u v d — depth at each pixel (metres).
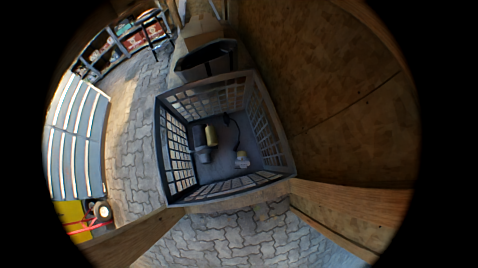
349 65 0.138
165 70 0.941
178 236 0.573
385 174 0.078
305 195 0.342
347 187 0.153
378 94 0.086
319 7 0.102
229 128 0.541
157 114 0.281
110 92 0.937
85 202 0.358
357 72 0.123
